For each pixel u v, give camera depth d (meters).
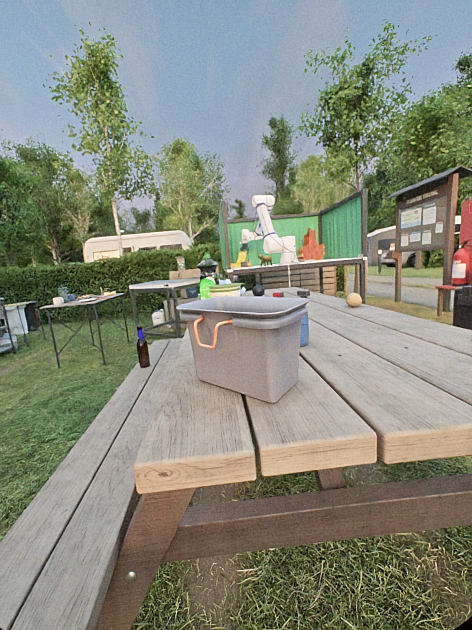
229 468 0.277
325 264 2.737
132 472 0.643
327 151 35.792
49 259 26.196
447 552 0.785
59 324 5.341
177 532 0.538
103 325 4.930
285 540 0.556
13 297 5.186
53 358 3.115
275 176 32.184
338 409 0.336
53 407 1.894
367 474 1.076
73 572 0.438
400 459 0.286
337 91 5.045
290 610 0.685
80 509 0.553
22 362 3.023
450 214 3.335
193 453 0.281
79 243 29.350
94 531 0.503
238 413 0.350
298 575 0.758
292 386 0.409
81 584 0.420
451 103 8.276
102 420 0.890
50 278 5.155
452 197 3.296
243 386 0.389
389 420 0.304
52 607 0.393
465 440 0.286
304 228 3.888
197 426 0.329
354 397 0.360
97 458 0.704
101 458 0.704
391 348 0.527
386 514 0.558
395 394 0.357
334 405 0.345
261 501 0.577
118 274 5.208
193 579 0.770
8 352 3.534
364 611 0.672
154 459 0.277
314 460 0.285
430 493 0.562
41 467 1.293
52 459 1.343
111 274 5.203
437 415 0.305
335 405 0.345
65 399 1.987
